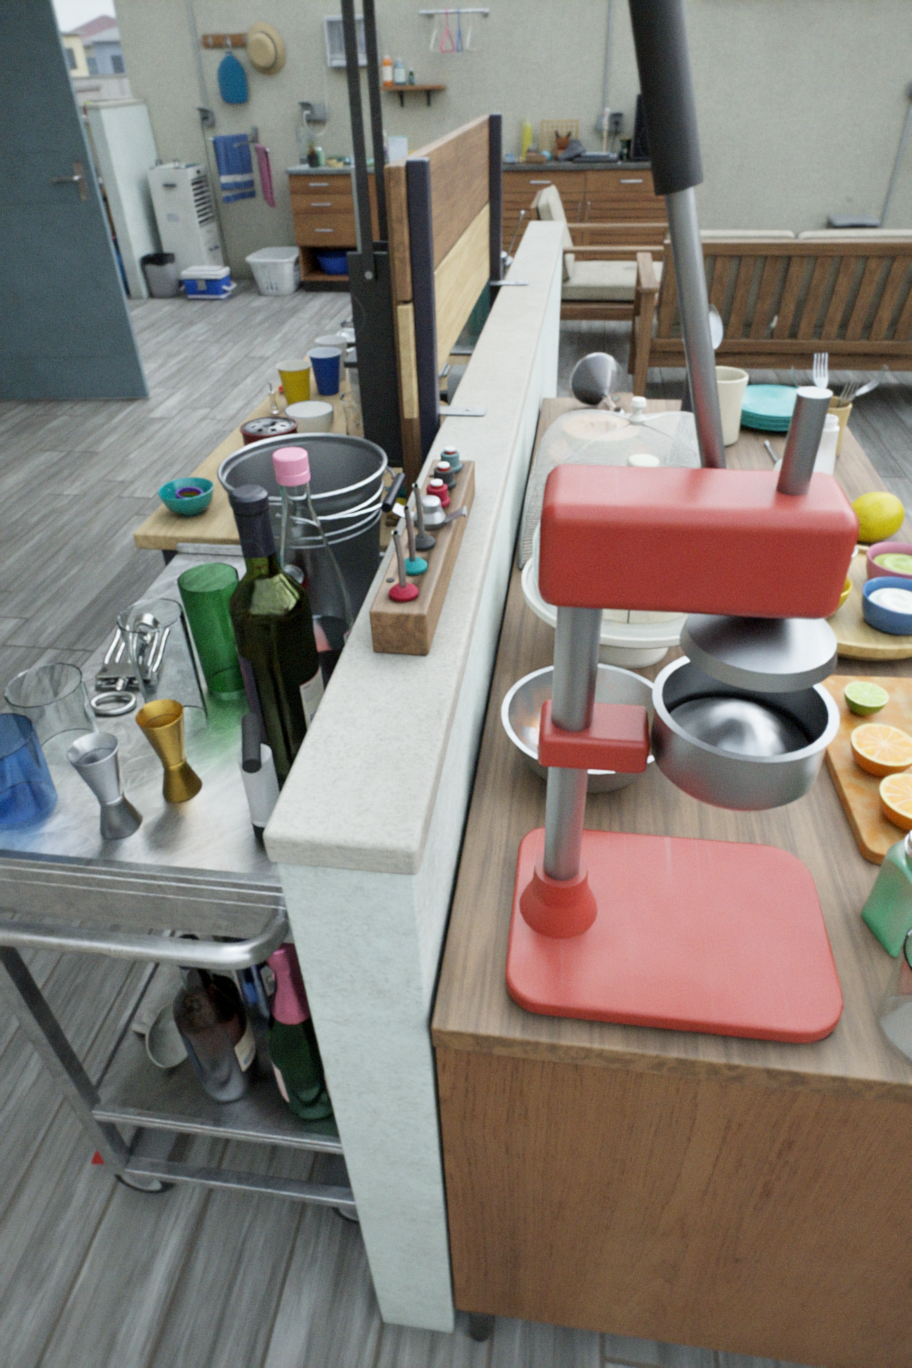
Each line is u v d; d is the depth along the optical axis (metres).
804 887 0.734
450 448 0.927
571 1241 0.901
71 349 4.204
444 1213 0.911
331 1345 1.132
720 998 0.651
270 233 6.469
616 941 0.695
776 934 0.696
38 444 3.869
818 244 3.372
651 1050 0.643
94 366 4.254
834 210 5.871
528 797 0.865
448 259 1.344
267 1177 1.167
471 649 0.825
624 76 5.585
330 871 0.582
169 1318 1.161
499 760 0.912
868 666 1.032
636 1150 0.760
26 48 3.476
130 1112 1.080
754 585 0.477
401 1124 0.794
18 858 0.773
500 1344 1.129
